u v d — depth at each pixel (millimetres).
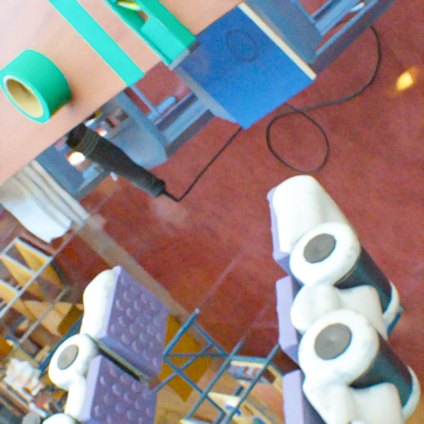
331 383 111
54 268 5963
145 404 163
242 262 3551
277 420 5412
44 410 5148
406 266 2669
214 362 5199
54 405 4573
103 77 837
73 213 2108
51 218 2074
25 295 7710
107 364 157
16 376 5066
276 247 143
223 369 4364
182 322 4914
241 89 1177
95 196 4089
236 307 4072
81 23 773
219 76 1186
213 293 4123
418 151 2140
